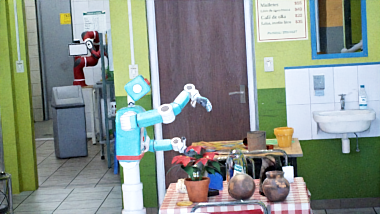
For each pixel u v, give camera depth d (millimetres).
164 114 5998
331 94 9157
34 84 17233
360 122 8788
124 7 9179
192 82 9301
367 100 9146
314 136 9203
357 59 9122
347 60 9127
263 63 9167
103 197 10408
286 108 9197
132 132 6148
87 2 14693
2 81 10763
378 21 9079
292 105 9184
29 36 17155
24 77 10899
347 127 8795
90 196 10502
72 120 13040
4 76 10757
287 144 7816
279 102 9194
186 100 6089
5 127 10811
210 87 9297
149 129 9279
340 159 9219
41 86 17261
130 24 9180
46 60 17271
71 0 14701
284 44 9140
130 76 9232
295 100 9178
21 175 11004
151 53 9230
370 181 9226
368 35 9095
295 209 5782
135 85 6115
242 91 9263
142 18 9181
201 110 9323
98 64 14776
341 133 9188
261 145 7555
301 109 9184
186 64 9287
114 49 9222
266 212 5490
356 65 9117
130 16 9173
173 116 6038
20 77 10901
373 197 9234
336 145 9208
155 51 9259
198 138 9350
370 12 9074
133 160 6164
